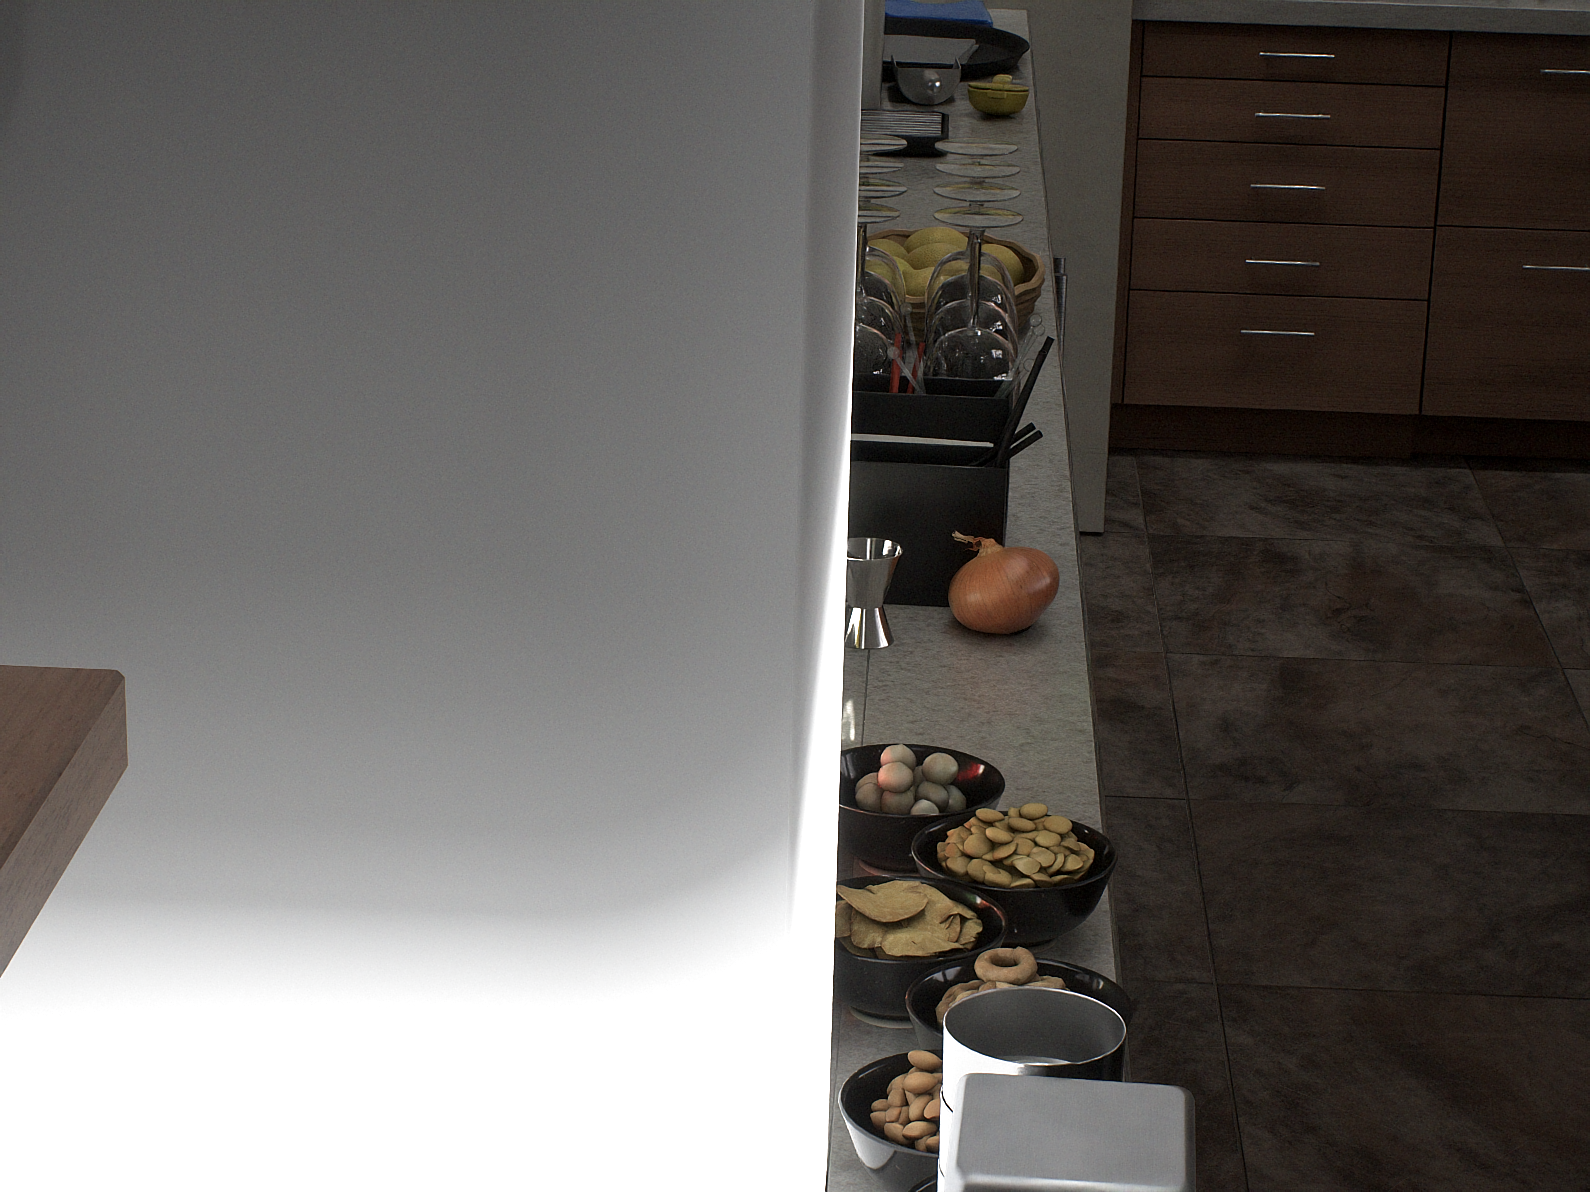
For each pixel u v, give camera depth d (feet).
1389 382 21.159
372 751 3.376
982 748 7.657
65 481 3.307
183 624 3.345
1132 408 21.519
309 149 3.198
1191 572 19.375
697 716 3.350
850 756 7.146
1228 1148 13.074
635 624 3.325
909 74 14.305
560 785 3.378
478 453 3.280
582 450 3.274
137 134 3.201
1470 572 19.499
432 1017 3.460
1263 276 20.995
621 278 3.222
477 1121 3.492
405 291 3.235
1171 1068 13.683
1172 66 20.635
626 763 3.368
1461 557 19.744
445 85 3.175
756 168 3.185
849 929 6.326
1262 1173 12.897
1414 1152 13.078
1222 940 14.818
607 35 3.154
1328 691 17.669
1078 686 8.034
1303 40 20.553
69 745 3.076
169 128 3.198
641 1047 3.459
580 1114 3.485
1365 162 20.757
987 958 6.093
